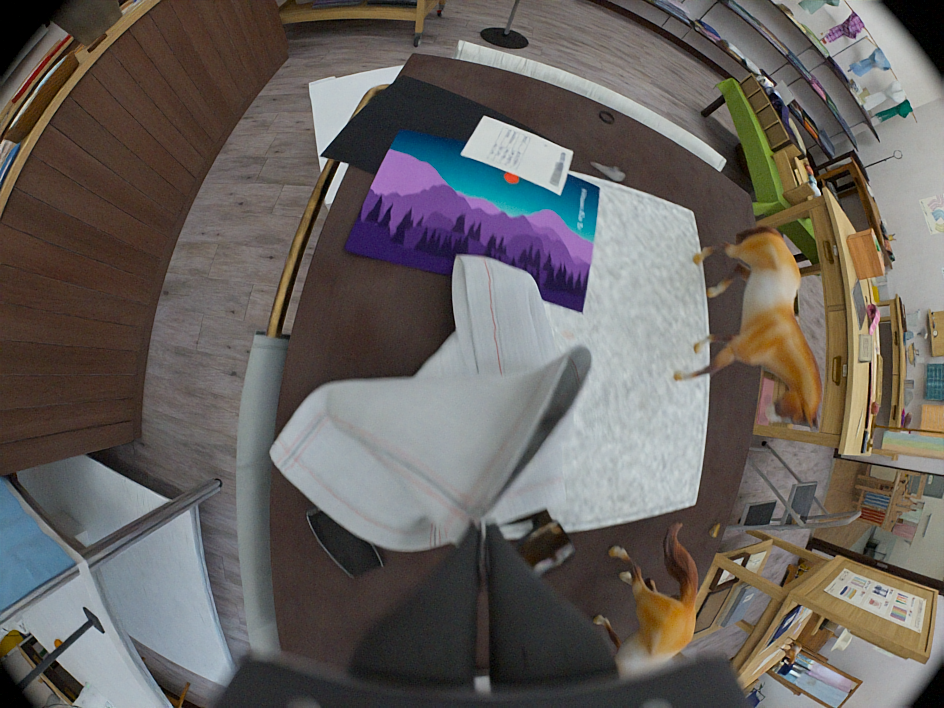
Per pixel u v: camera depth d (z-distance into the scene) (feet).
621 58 4.287
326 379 0.778
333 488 0.759
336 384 0.715
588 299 0.884
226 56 1.871
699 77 4.830
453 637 0.170
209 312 3.123
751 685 3.357
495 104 0.860
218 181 3.079
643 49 4.473
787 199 3.079
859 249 1.929
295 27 3.098
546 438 0.667
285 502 0.751
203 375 3.109
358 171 0.788
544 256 0.861
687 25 3.479
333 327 0.782
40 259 0.833
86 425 1.767
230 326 3.182
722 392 1.001
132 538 1.413
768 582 2.420
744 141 3.486
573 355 0.676
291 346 0.762
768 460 4.697
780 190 3.087
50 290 1.065
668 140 0.992
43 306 1.010
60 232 0.989
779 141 2.902
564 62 4.005
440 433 0.583
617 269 0.904
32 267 0.756
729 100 3.521
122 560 2.046
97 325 1.857
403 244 0.810
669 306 0.938
